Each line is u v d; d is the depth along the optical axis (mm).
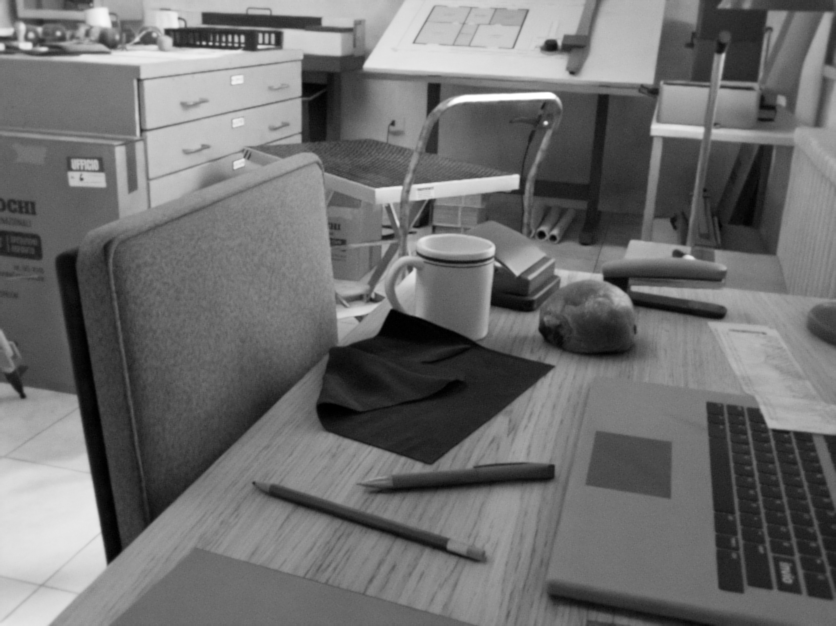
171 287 693
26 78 2423
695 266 1026
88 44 2761
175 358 697
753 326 1010
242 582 510
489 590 535
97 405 686
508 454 700
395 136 5280
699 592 519
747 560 550
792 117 3299
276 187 881
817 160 2086
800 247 2221
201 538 575
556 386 829
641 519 592
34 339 2487
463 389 811
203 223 744
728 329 994
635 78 3929
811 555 559
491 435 730
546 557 570
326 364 832
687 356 915
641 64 4018
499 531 596
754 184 4095
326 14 5169
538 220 4578
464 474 649
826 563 552
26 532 1863
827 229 1909
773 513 604
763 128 2928
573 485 631
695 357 913
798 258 2230
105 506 708
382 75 4136
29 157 2315
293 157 957
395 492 639
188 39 3112
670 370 877
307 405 770
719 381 856
